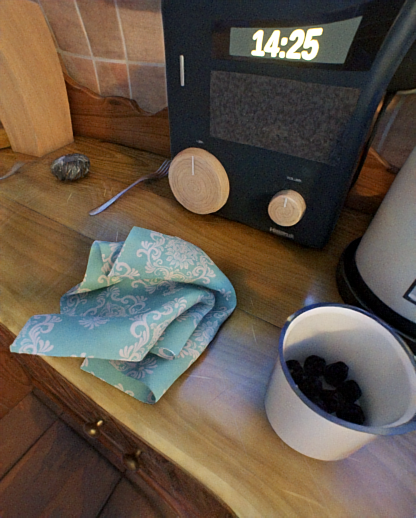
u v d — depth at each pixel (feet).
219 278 0.909
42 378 2.629
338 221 1.373
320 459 0.632
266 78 0.878
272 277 1.086
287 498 0.592
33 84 1.750
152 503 2.617
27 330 0.653
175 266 0.873
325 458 0.621
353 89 0.775
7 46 1.639
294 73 0.831
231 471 0.622
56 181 1.655
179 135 1.192
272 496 0.593
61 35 1.966
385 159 1.360
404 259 0.770
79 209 1.424
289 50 0.800
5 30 1.635
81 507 2.630
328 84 0.801
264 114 0.954
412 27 0.702
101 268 0.908
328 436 0.530
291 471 0.623
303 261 1.156
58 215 1.384
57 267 1.112
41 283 1.047
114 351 0.647
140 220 1.357
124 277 0.885
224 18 0.845
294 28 0.770
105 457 2.862
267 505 0.584
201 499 1.444
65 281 1.057
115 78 1.922
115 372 0.784
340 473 0.626
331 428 0.505
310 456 0.633
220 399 0.748
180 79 1.036
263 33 0.810
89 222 1.341
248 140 1.041
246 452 0.651
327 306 0.656
